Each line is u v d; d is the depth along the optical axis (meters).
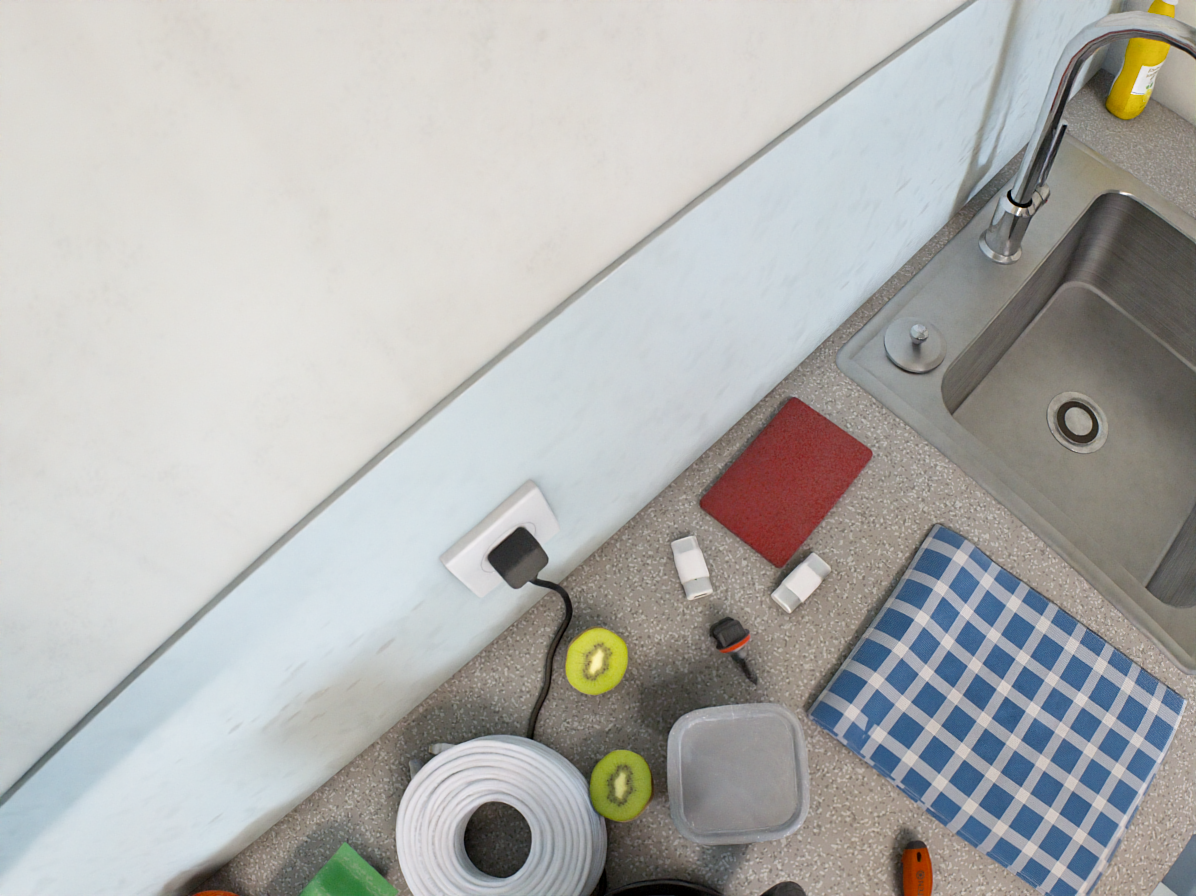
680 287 0.477
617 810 0.555
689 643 0.641
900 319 0.731
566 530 0.616
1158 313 0.820
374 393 0.359
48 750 0.351
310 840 0.619
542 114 0.308
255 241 0.257
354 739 0.617
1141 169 0.769
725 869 0.551
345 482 0.389
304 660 0.470
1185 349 0.810
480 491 0.480
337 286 0.299
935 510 0.647
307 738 0.553
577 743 0.620
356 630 0.491
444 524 0.477
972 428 0.847
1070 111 0.830
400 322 0.339
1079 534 0.603
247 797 0.552
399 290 0.325
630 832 0.579
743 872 0.547
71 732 0.353
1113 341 0.855
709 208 0.436
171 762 0.438
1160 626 0.548
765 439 0.701
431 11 0.238
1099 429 0.809
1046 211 0.763
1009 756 0.534
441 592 0.539
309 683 0.495
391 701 0.614
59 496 0.263
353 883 0.561
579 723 0.628
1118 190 0.759
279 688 0.472
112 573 0.310
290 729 0.523
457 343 0.377
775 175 0.461
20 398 0.225
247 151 0.230
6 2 0.144
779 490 0.677
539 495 0.517
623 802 0.556
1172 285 0.775
